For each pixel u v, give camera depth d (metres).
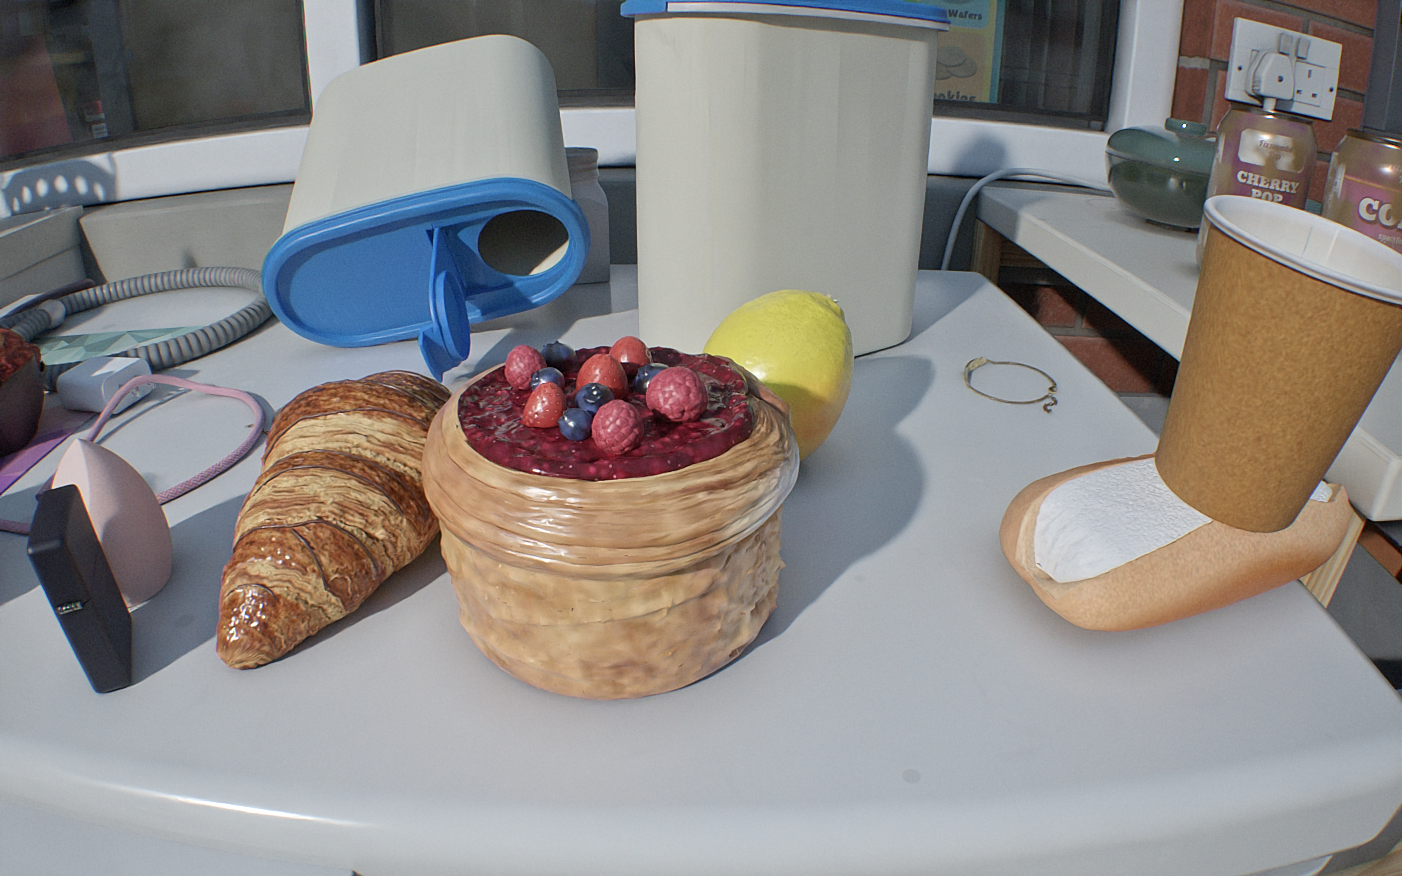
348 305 0.437
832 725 0.210
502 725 0.208
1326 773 0.183
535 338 0.473
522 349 0.228
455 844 0.179
